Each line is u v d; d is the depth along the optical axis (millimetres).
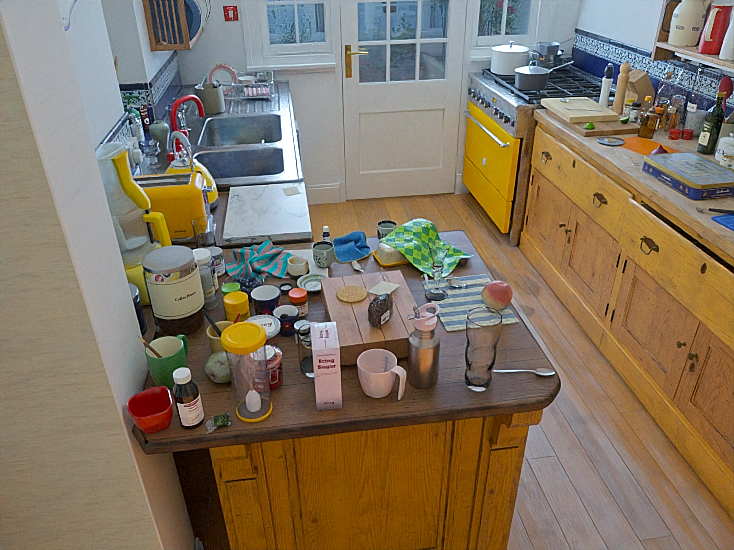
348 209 4267
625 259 2532
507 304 1551
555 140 3047
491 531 1650
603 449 2265
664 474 2154
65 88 1034
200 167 2121
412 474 1528
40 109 919
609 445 2282
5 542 1340
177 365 1310
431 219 4094
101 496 1305
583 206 2809
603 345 2757
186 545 1675
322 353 1189
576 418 2412
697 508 2023
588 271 2886
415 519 1624
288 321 1466
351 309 1470
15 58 844
